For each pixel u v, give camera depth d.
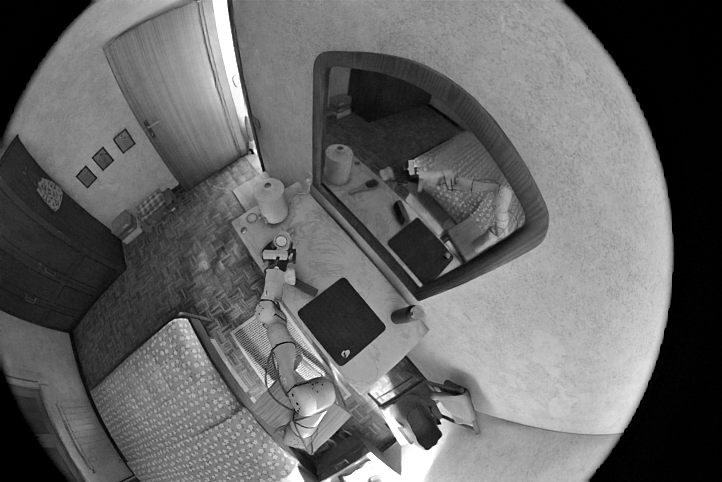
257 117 1.231
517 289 0.439
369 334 0.986
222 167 2.407
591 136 0.104
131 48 0.532
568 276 0.269
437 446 0.978
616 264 0.127
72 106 0.468
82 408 0.754
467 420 0.808
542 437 0.365
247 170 2.428
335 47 0.431
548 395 0.386
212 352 1.382
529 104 0.189
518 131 0.245
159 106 1.208
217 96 1.583
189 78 1.206
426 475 0.758
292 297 1.039
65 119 0.478
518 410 0.591
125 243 1.968
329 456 1.164
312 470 1.059
